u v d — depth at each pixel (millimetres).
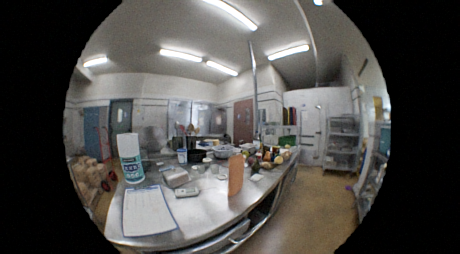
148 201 223
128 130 2124
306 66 1959
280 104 2582
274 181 457
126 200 156
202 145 1201
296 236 327
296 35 991
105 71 875
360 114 538
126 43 662
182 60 2209
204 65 2655
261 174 563
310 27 516
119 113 2686
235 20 988
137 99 2236
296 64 2057
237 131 3424
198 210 262
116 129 1766
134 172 310
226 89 3888
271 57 1978
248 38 1482
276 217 735
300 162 2185
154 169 526
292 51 1492
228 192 361
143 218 128
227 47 1847
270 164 638
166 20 694
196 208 272
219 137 2255
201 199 332
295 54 1633
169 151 875
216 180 509
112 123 1612
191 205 284
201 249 119
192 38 1416
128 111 2096
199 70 2943
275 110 2306
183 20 841
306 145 2081
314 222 379
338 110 1312
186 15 736
